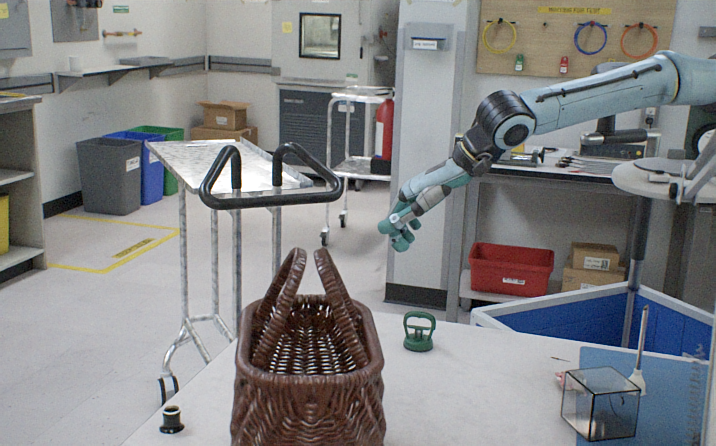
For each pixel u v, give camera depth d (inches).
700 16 128.94
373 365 36.12
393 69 257.35
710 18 128.62
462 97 141.62
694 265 111.76
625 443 45.53
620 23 131.76
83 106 210.68
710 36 128.48
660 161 53.31
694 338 81.11
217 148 107.92
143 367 123.21
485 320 76.09
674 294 136.80
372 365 36.12
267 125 274.68
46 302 147.44
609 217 140.73
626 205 139.41
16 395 113.99
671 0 128.87
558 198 142.39
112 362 124.58
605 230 141.49
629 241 137.44
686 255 138.72
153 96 243.61
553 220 143.63
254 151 106.80
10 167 159.83
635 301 87.43
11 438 103.32
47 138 198.16
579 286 131.88
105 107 220.19
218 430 45.37
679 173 49.30
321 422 35.38
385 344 57.30
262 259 175.14
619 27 131.95
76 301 148.30
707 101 53.28
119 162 200.34
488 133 50.02
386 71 246.89
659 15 129.88
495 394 50.63
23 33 179.57
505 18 136.60
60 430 105.33
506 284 133.66
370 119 234.52
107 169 201.79
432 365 54.29
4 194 156.40
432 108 141.15
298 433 35.40
